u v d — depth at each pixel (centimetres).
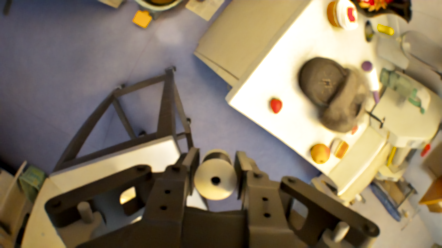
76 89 78.1
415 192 64.4
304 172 215.4
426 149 19.6
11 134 63.3
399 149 47.0
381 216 118.3
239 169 9.8
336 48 25.3
